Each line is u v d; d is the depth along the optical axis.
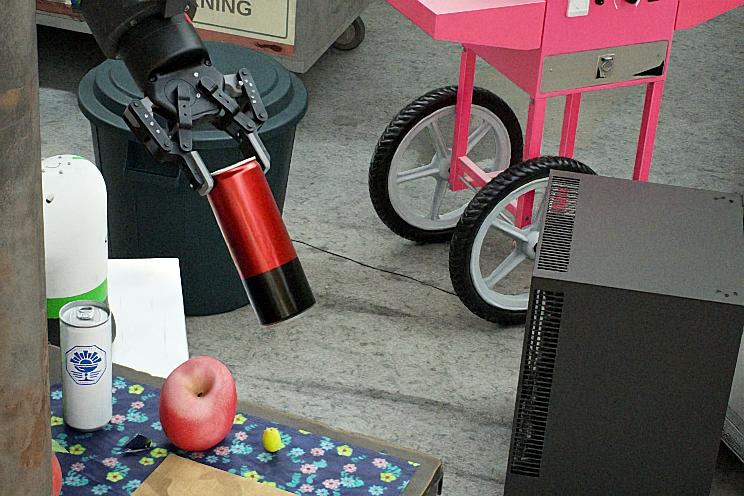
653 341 2.679
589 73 3.317
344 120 4.348
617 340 2.690
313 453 1.740
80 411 1.728
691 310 2.640
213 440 1.709
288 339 3.387
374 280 3.622
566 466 2.824
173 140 1.531
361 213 3.893
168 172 3.233
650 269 2.704
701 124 4.474
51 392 1.807
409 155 4.186
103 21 1.535
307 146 4.195
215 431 1.702
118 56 1.575
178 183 3.197
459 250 3.314
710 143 4.370
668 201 2.926
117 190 3.319
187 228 3.305
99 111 3.249
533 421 2.895
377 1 5.141
